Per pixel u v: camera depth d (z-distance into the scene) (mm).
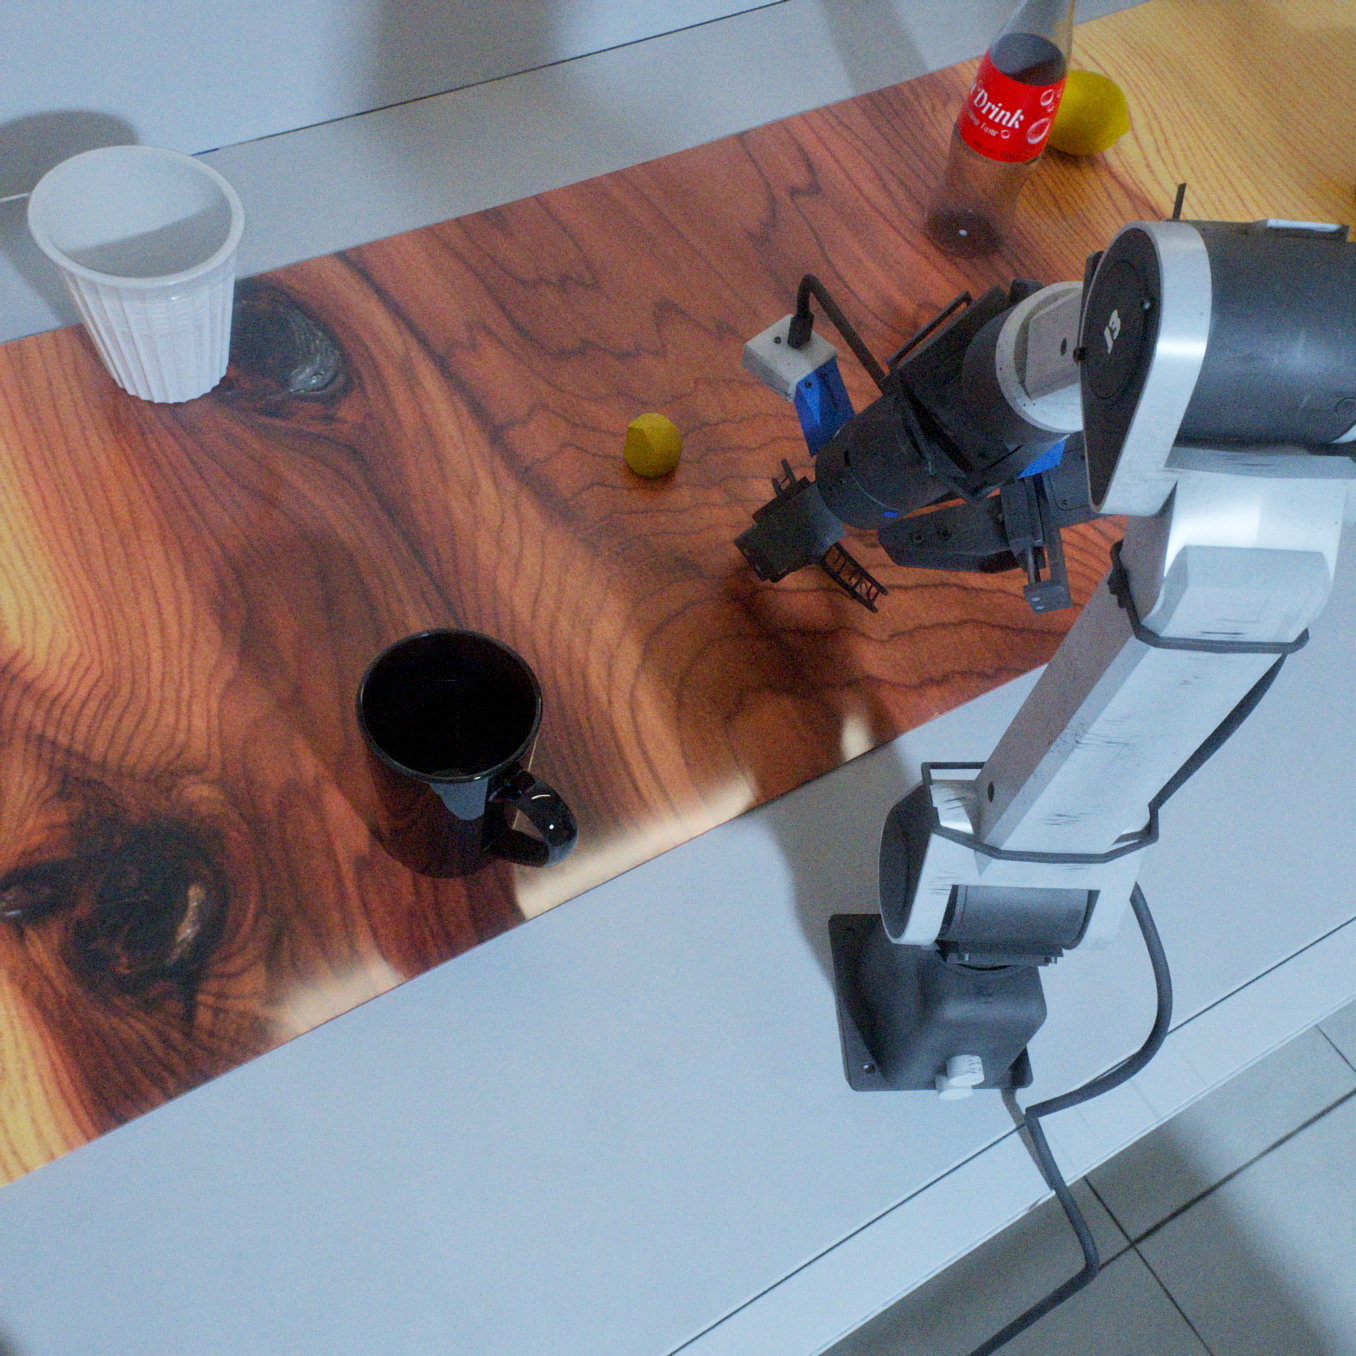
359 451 932
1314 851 879
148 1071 724
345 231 1031
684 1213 725
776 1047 773
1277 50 1271
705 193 1095
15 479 887
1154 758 567
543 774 833
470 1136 730
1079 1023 803
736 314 1037
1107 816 608
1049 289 636
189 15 973
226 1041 735
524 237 1047
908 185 1129
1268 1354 1548
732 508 949
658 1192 728
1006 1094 777
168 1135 713
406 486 923
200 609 858
